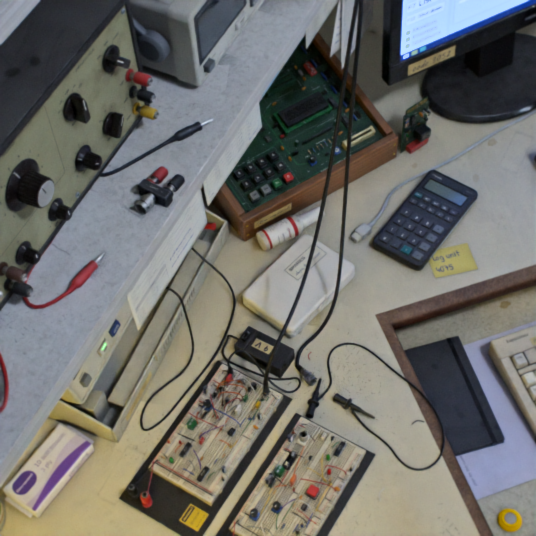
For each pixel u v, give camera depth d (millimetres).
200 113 1028
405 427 1272
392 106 1580
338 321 1364
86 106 881
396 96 1592
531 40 1627
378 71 1624
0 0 675
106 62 910
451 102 1559
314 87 1517
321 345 1345
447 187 1467
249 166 1445
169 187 962
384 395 1299
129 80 964
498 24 1411
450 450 1255
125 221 954
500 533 1283
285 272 1384
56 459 1247
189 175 982
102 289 912
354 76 1194
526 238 1427
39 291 914
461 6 1352
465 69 1590
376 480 1234
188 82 1037
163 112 1031
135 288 1002
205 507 1221
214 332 1364
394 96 1592
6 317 900
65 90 872
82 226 953
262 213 1421
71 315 898
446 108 1554
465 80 1577
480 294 1385
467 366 1405
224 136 1010
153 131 1017
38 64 862
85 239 945
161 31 998
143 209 958
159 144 1007
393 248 1410
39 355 876
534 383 1365
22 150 843
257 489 1222
